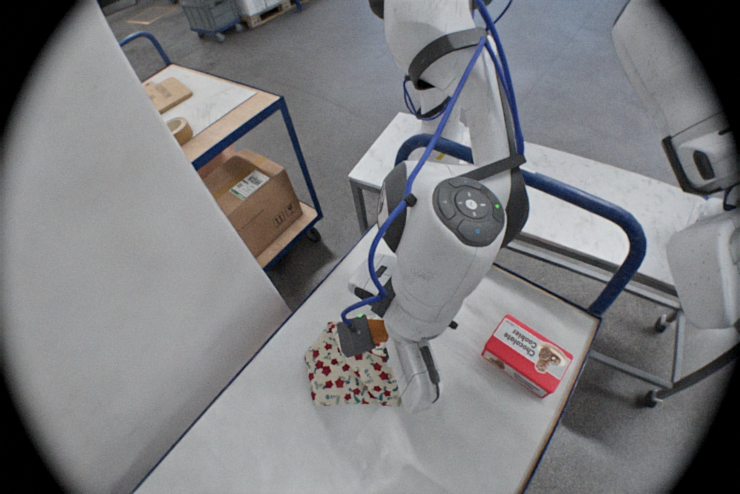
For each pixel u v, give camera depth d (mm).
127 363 492
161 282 485
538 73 2611
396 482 491
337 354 592
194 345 600
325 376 575
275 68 3173
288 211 1599
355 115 2522
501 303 638
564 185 529
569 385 538
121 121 345
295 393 587
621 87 2410
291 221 1649
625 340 1350
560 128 2182
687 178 241
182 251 492
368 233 775
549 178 542
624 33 247
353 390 569
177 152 417
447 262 286
